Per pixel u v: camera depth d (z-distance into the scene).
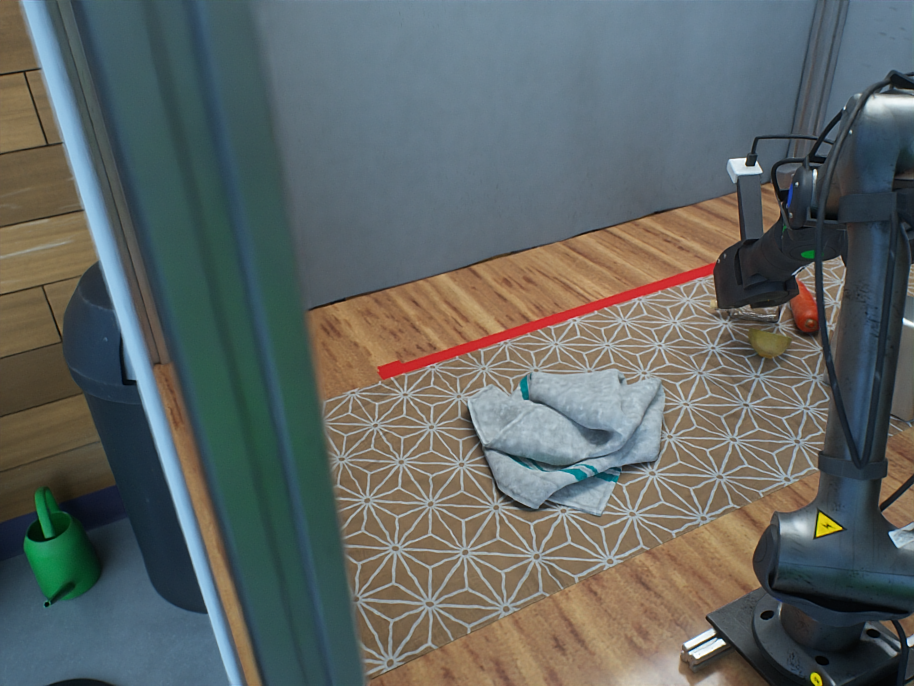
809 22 1.537
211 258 0.224
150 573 1.706
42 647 1.626
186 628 1.647
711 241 1.466
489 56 1.266
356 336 1.245
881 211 0.607
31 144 1.471
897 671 0.680
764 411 1.030
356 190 1.270
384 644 0.760
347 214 1.283
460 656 0.745
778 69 1.558
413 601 0.801
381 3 1.146
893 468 0.930
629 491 0.919
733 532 0.858
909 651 0.696
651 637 0.752
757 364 1.122
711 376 1.100
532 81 1.318
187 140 0.206
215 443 0.243
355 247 1.318
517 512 0.899
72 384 1.724
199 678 1.545
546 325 1.243
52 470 1.797
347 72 1.173
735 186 1.653
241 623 0.790
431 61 1.220
